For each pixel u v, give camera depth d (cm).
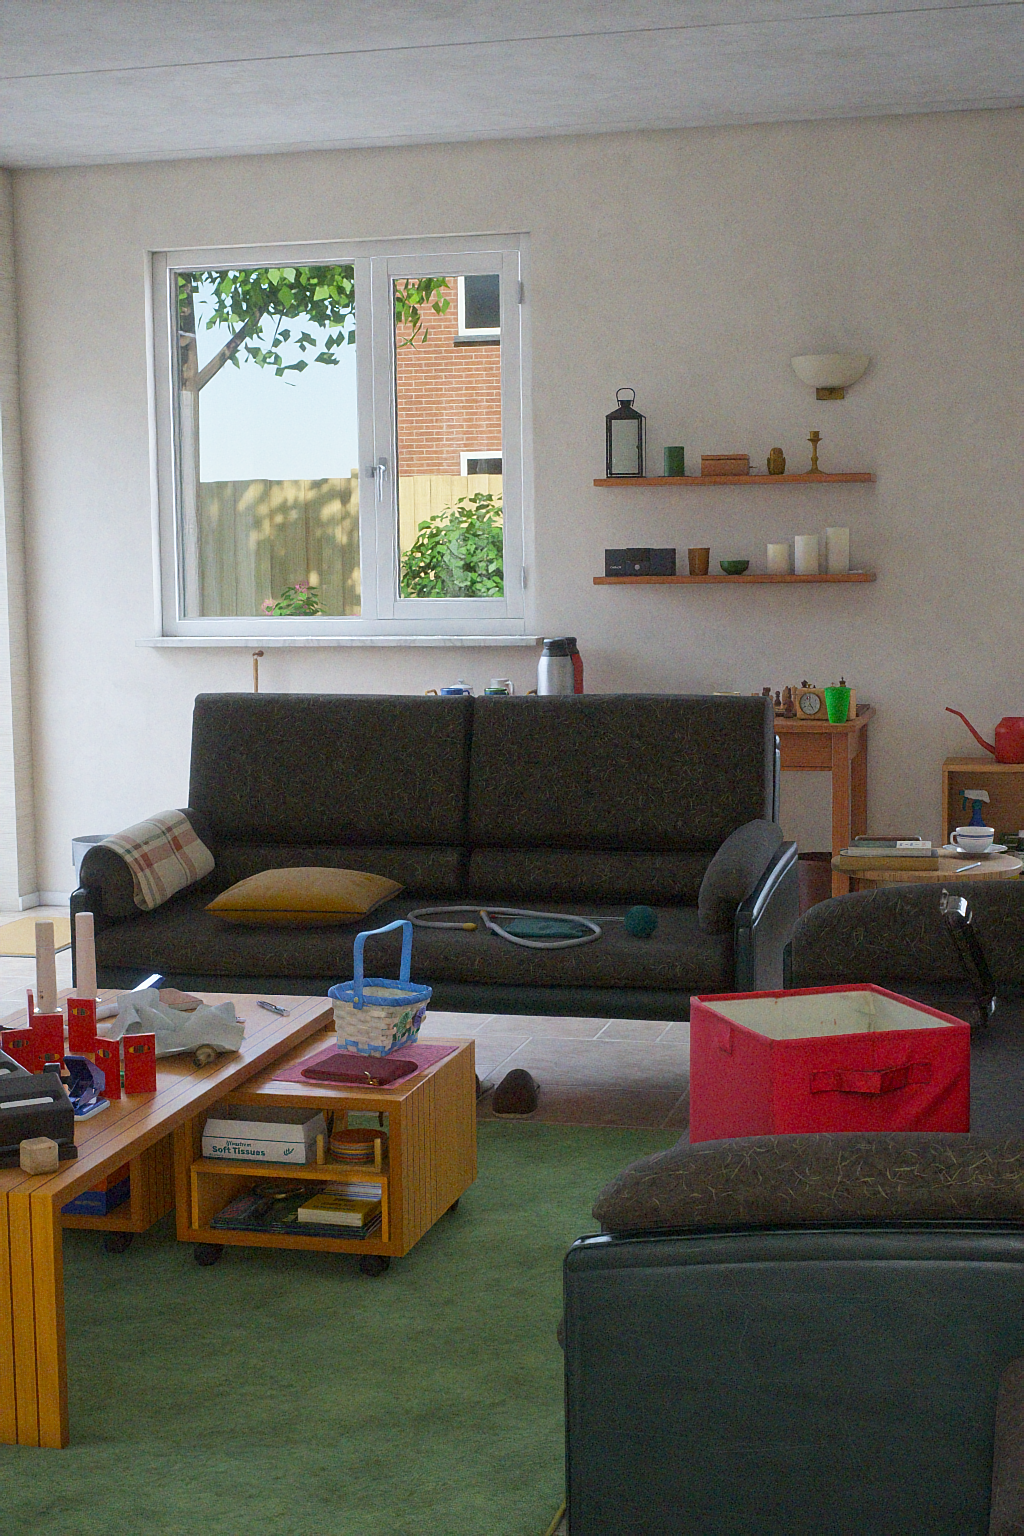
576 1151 456.4
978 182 689.8
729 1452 242.8
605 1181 433.9
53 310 772.9
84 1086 350.8
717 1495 243.7
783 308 709.0
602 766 532.6
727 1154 243.3
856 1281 237.4
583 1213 413.0
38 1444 309.3
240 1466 301.2
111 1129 339.1
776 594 719.0
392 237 741.8
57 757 790.1
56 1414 308.2
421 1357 341.4
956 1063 266.0
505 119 692.9
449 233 734.3
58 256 770.4
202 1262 386.9
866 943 419.8
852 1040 261.6
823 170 701.4
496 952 481.8
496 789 538.9
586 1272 245.6
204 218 755.4
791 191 704.6
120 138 715.2
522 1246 394.7
